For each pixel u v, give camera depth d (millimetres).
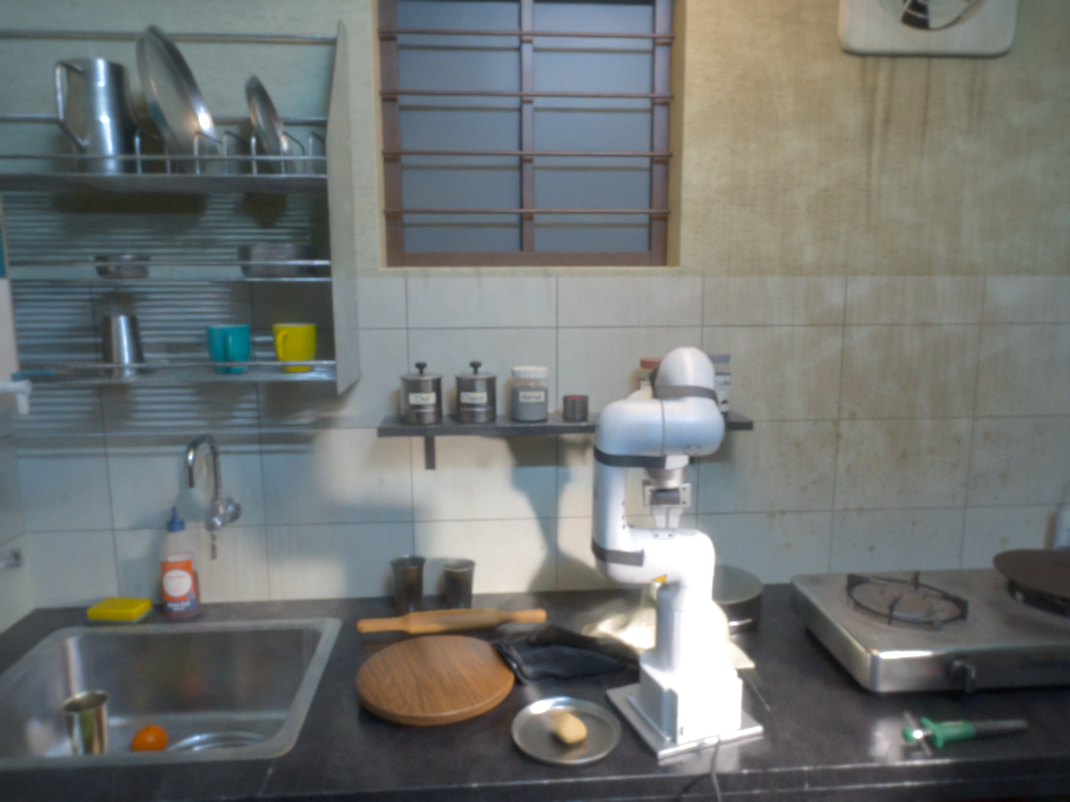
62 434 1493
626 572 1083
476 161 1604
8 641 1397
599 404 1564
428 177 1602
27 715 1295
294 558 1566
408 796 991
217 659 1450
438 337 1518
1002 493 1661
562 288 1521
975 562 1682
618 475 1041
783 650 1352
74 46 1387
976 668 1157
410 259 1598
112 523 1527
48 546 1525
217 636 1445
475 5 1556
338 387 1277
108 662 1435
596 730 1112
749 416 1591
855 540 1653
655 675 1105
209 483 1529
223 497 1536
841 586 1404
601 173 1627
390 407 1532
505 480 1574
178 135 1267
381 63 1534
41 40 1382
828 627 1293
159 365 1243
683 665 1102
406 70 1566
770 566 1647
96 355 1474
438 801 996
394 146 1560
